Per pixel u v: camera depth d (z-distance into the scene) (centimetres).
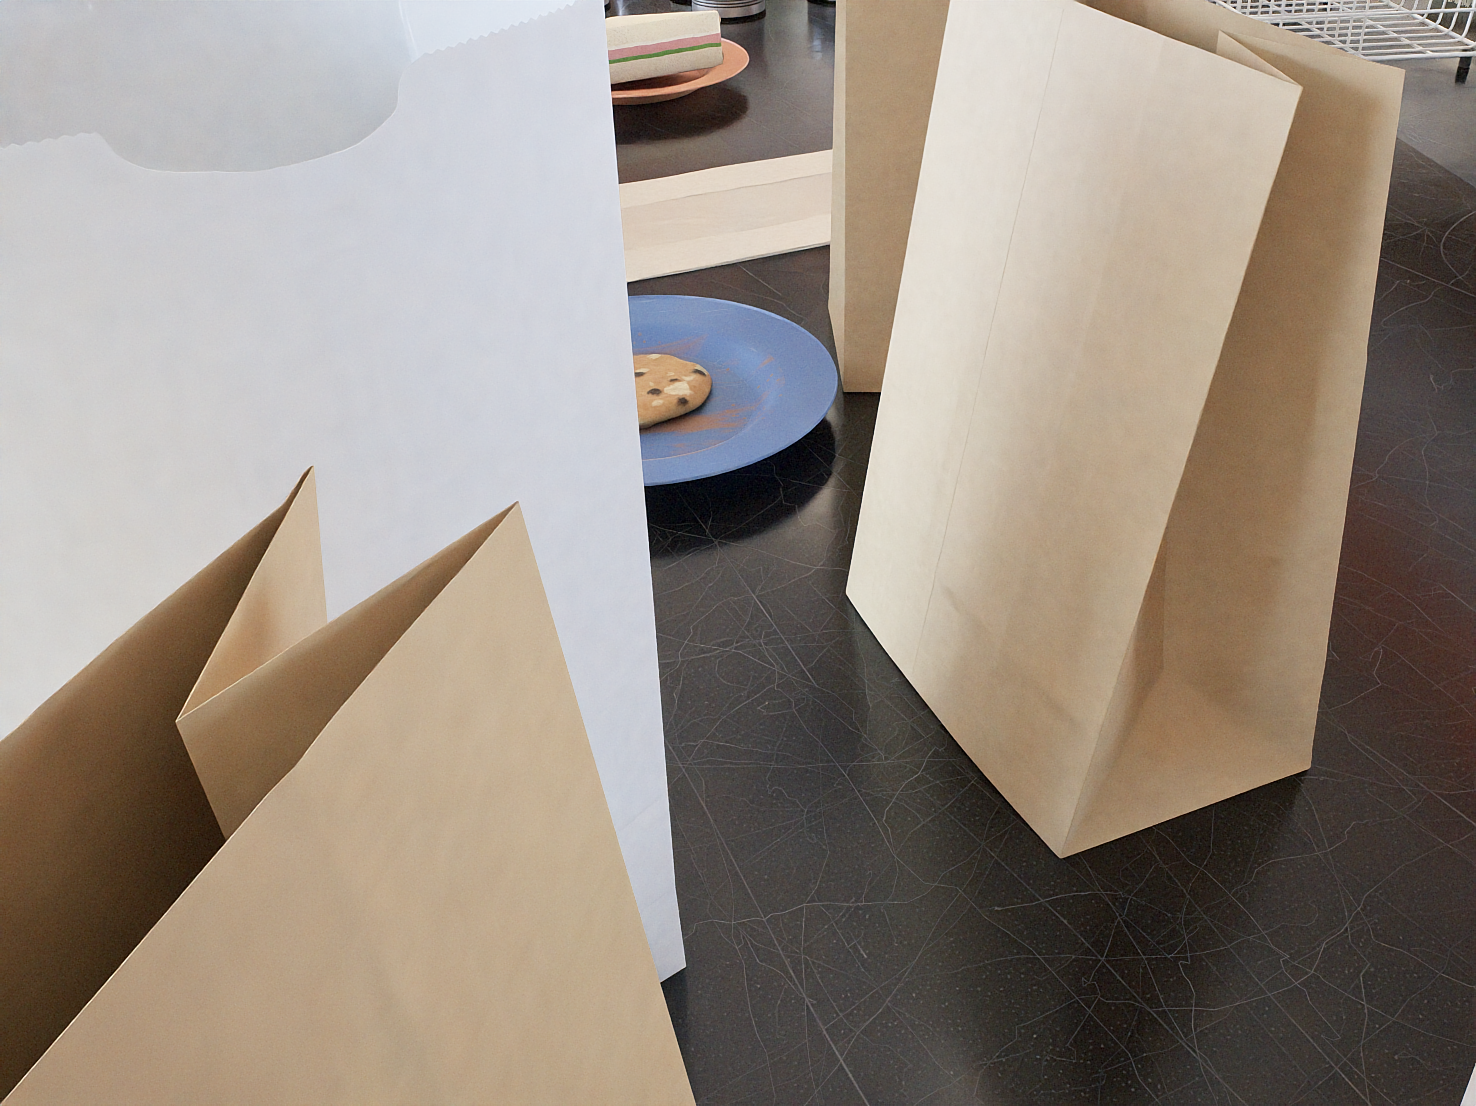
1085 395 40.5
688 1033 39.7
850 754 49.1
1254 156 33.3
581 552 30.3
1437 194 92.3
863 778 48.1
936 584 49.6
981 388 45.5
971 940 42.2
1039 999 40.4
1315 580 42.8
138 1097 12.2
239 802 15.6
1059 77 39.9
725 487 64.0
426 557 27.1
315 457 24.6
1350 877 43.8
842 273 76.7
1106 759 44.1
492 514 27.8
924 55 63.6
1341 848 44.9
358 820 15.0
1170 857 44.8
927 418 48.9
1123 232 38.1
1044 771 44.8
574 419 28.6
